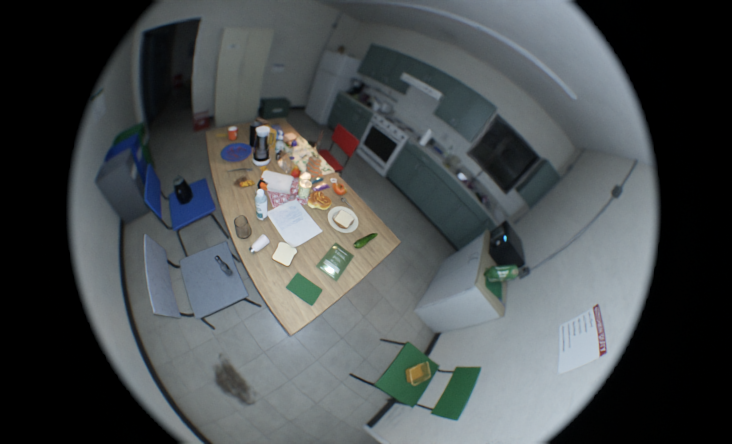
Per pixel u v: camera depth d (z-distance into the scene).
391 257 1.975
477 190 2.356
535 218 1.422
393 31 2.076
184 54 1.628
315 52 2.555
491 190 2.305
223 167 0.892
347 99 2.801
